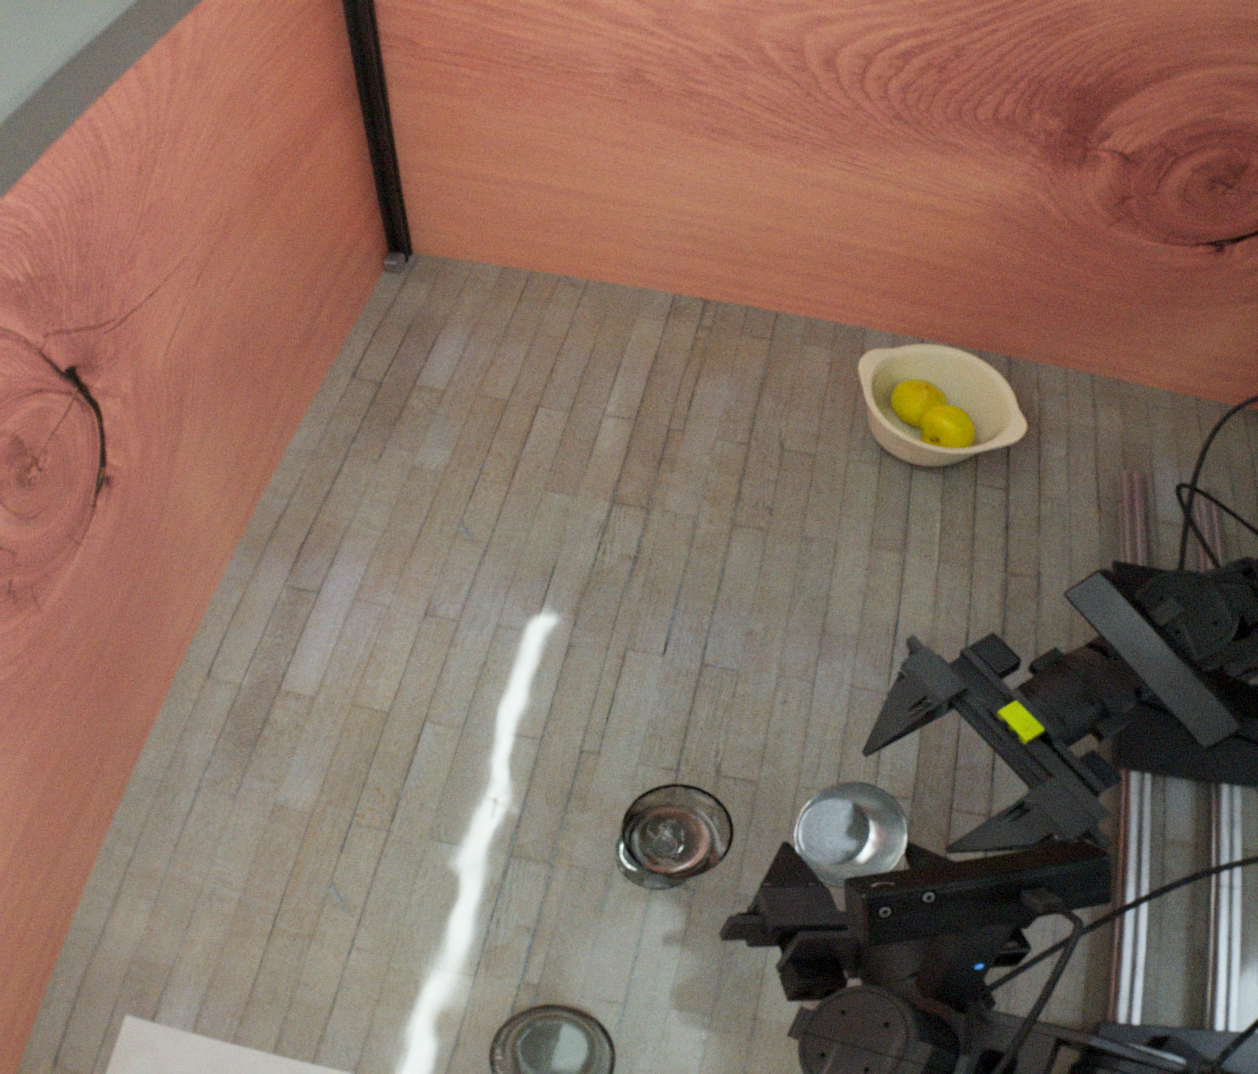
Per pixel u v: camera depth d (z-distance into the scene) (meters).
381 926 0.694
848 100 0.775
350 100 0.817
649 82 0.794
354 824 0.733
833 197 0.881
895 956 0.514
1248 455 0.999
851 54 0.731
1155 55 0.669
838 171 0.851
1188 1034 0.660
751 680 0.823
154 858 0.703
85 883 0.685
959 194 0.847
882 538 0.906
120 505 0.642
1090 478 0.963
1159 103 0.709
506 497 0.899
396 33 0.779
